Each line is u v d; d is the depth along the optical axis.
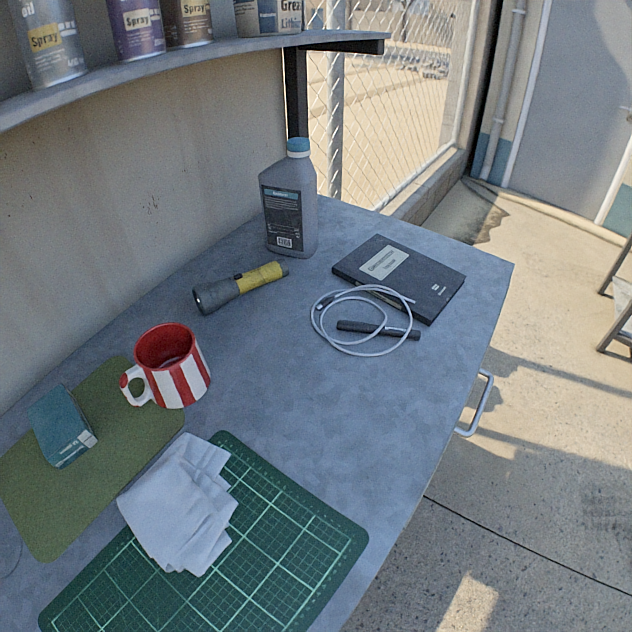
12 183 0.356
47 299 0.469
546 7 1.710
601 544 0.925
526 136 2.463
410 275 0.641
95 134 0.428
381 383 0.500
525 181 2.708
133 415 0.460
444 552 1.003
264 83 0.654
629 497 1.024
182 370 0.433
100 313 0.569
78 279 0.506
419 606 0.886
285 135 0.787
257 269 0.626
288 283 0.655
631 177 2.062
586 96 1.960
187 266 0.701
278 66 0.660
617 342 1.592
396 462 0.417
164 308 0.617
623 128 1.912
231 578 0.321
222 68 0.554
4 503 0.349
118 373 0.511
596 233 2.385
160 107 0.496
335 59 0.954
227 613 0.294
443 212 2.501
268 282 0.643
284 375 0.514
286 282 0.658
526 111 2.324
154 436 0.439
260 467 0.414
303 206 0.616
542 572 0.903
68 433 0.396
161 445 0.430
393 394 0.487
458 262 0.694
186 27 0.334
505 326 1.704
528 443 1.255
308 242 0.675
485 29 1.984
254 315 0.600
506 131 2.523
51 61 0.240
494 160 2.748
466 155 2.845
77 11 0.310
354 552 0.341
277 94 0.700
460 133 2.656
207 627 0.281
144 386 0.495
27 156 0.358
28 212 0.392
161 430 0.446
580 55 1.799
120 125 0.454
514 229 2.365
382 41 0.545
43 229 0.422
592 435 1.242
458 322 0.579
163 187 0.577
